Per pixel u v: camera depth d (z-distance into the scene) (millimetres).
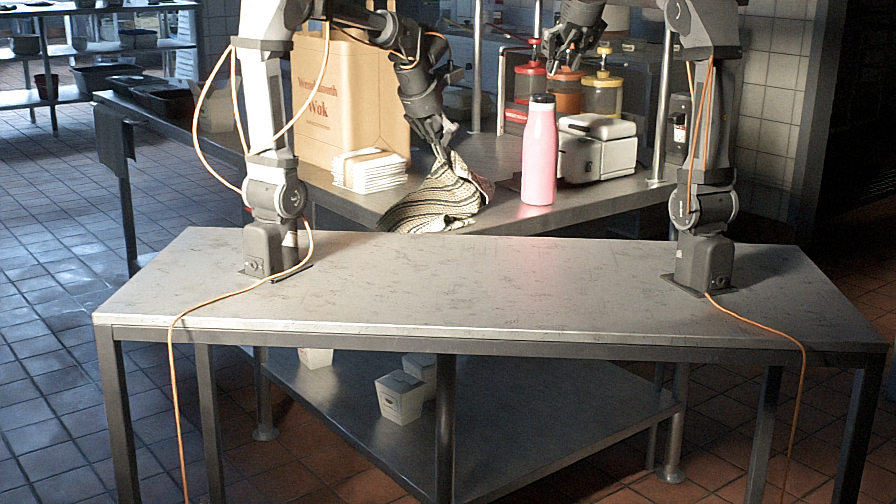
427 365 2249
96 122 2898
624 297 1299
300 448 2508
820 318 1232
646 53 3939
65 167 5553
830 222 4596
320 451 2494
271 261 1341
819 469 2424
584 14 1523
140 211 4667
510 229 1691
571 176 1910
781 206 4066
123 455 1300
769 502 2279
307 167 2071
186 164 5647
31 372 2925
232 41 1265
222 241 1523
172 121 2581
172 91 2717
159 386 2845
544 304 1272
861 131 6803
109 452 2475
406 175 1911
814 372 2978
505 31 4379
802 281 1367
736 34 1240
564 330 1187
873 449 2521
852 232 4439
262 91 1270
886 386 2782
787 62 3899
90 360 3014
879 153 6147
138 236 4276
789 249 1510
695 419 2679
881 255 4112
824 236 4373
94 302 3496
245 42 1253
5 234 4287
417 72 1534
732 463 2452
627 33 4233
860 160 5938
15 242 4175
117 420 1281
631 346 1186
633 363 3034
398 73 1537
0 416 2652
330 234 1564
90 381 2871
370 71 1940
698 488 2338
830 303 1284
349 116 1936
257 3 1258
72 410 2692
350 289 1320
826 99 3887
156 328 1227
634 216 4088
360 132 1968
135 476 1329
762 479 1664
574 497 2297
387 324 1201
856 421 1199
